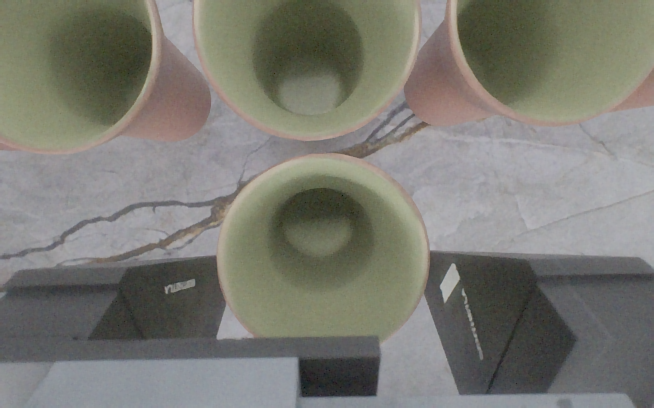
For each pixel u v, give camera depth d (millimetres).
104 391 52
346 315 166
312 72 246
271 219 181
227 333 273
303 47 232
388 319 150
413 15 133
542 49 186
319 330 160
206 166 259
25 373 58
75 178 258
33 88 162
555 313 67
